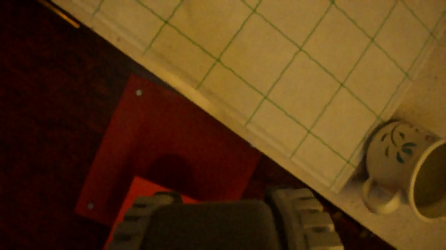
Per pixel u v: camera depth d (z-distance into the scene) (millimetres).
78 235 1315
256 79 402
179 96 1277
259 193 1404
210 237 58
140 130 1274
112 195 1296
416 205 370
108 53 1225
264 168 1389
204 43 385
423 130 383
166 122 1284
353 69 419
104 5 362
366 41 415
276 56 401
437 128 455
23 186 1250
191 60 386
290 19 396
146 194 606
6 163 1226
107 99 1251
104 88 1243
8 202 1249
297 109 415
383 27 416
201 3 378
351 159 438
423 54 432
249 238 57
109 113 1261
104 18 364
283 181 1412
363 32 412
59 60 1201
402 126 401
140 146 1284
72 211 1296
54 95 1217
